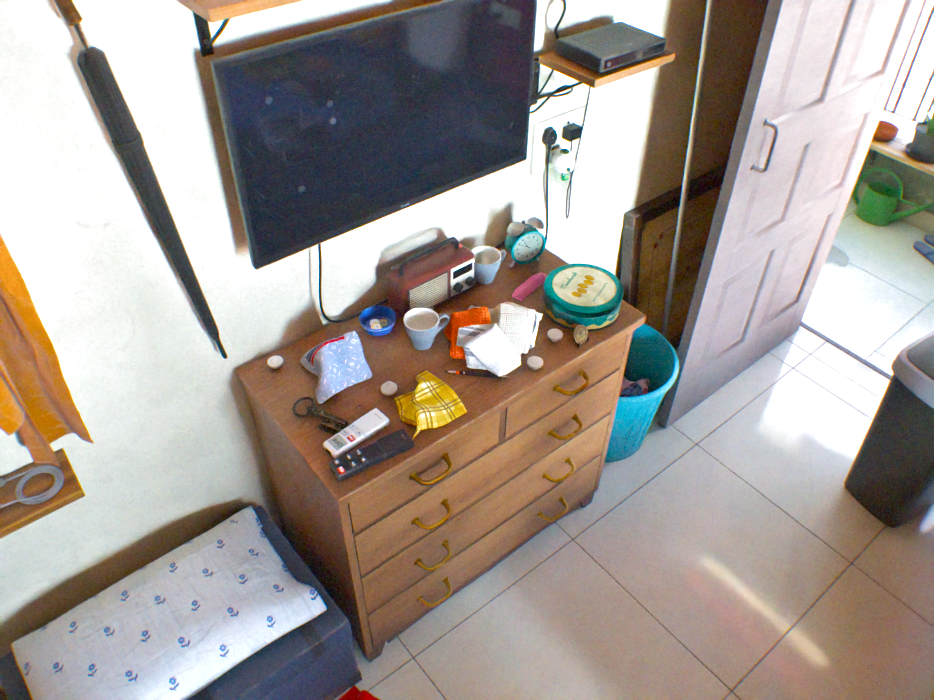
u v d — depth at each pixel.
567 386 1.794
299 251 1.516
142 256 1.381
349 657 1.790
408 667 1.942
